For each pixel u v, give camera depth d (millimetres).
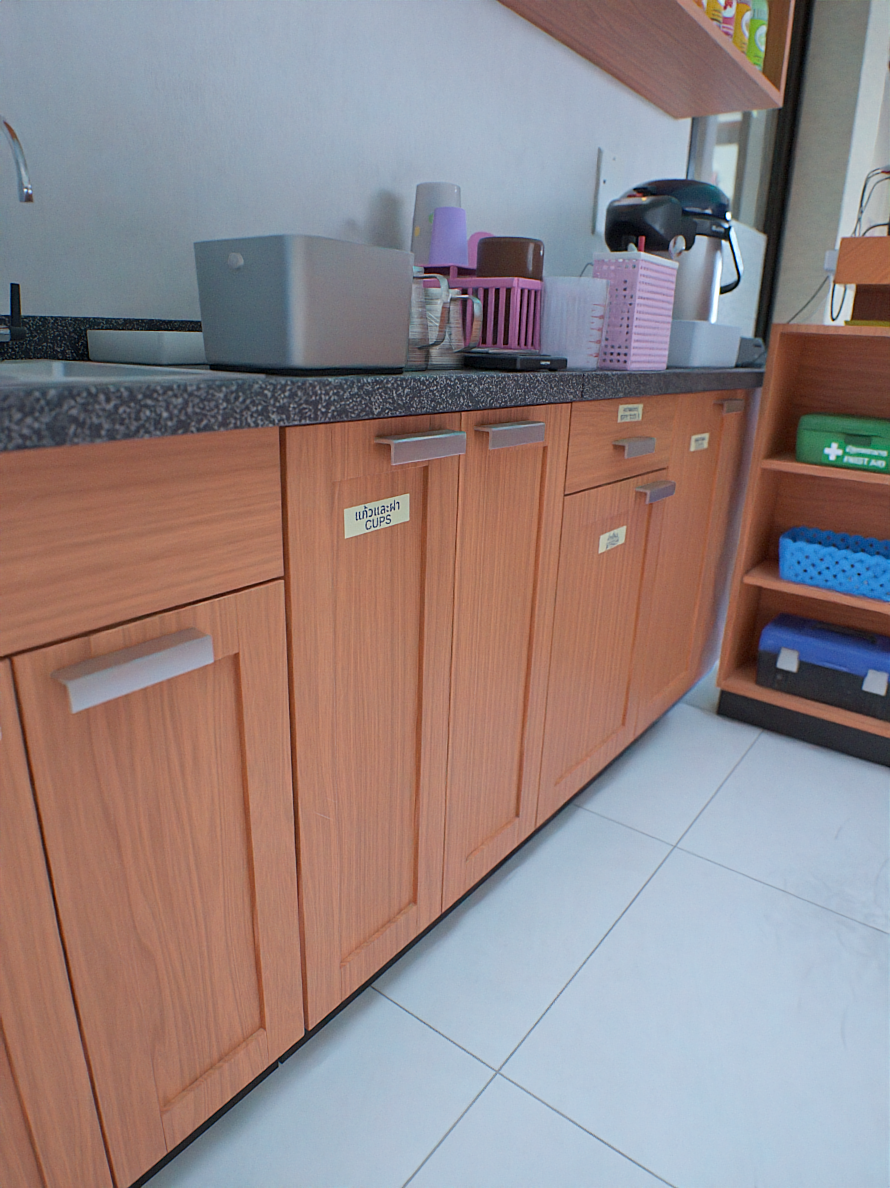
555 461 1048
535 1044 989
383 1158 837
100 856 598
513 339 1065
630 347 1145
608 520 1251
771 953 1153
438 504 855
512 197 1495
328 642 760
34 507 497
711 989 1084
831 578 1652
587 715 1366
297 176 1078
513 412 936
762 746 1772
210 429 565
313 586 725
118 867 614
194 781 670
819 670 1711
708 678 2132
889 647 1672
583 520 1159
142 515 563
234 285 661
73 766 562
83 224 856
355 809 871
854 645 1682
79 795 571
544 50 1469
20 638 508
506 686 1096
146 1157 710
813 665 1716
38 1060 589
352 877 896
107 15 818
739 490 1798
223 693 675
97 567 543
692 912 1237
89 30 808
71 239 850
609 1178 822
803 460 1629
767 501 1787
